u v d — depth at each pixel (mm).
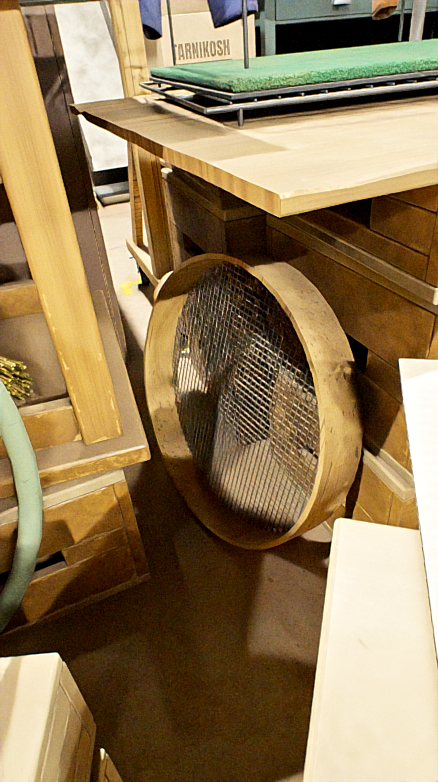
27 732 256
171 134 442
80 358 495
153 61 2116
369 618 187
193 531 732
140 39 897
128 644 601
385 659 175
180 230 859
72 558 591
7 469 535
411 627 183
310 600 630
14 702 268
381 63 453
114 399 534
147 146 443
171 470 781
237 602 635
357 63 467
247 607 628
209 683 558
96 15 2264
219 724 524
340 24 2859
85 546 590
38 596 600
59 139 854
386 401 499
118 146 2161
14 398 645
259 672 564
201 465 792
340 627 186
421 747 153
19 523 472
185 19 1938
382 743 155
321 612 616
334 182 273
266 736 512
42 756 252
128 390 639
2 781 239
